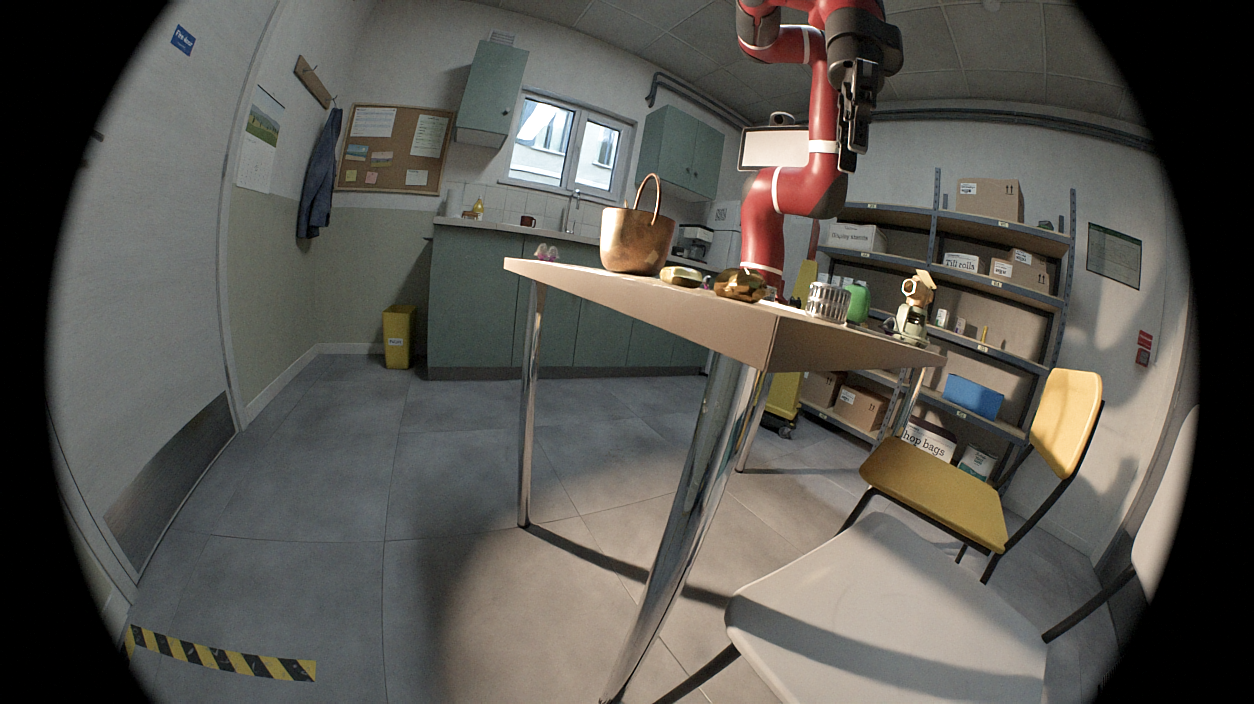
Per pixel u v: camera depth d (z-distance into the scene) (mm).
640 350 2301
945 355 1518
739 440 233
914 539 342
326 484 751
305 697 212
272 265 976
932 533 923
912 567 287
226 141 418
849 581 282
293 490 662
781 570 307
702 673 275
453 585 614
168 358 352
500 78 1446
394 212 1686
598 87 2010
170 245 306
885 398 1793
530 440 783
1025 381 1007
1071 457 189
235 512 466
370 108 1322
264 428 840
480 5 1333
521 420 762
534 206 2145
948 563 278
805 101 2069
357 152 1399
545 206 2184
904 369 1487
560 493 1054
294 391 1166
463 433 1276
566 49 1772
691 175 2321
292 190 1013
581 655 522
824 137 572
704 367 2738
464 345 1694
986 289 1174
